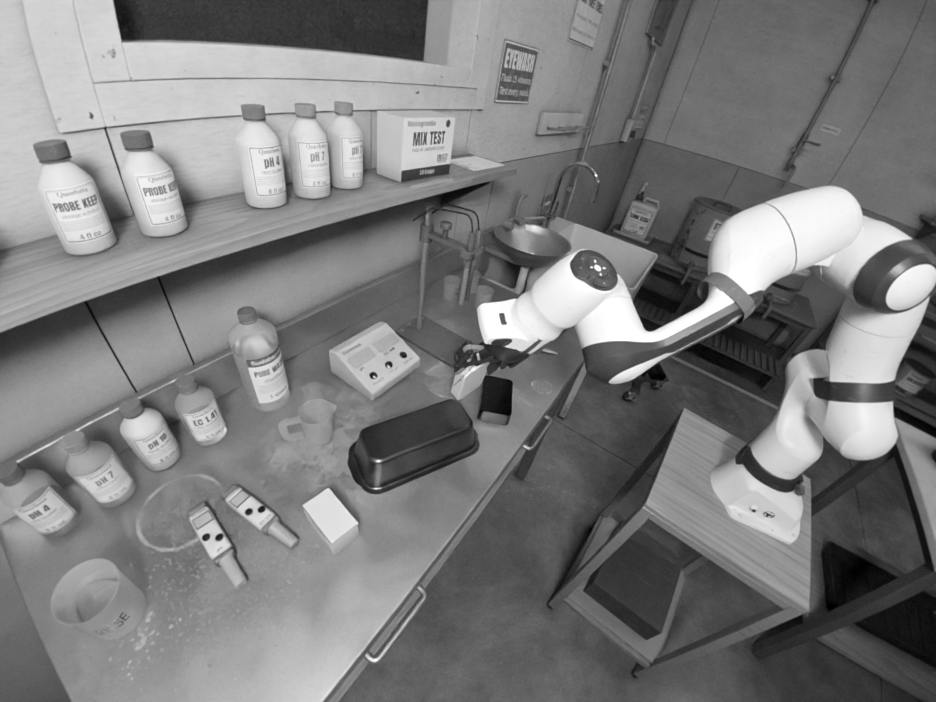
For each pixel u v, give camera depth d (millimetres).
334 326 988
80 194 385
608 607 1183
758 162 2584
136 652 438
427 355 994
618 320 522
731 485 830
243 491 616
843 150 2258
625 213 3318
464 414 761
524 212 1707
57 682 724
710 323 481
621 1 1494
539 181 1682
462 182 887
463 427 735
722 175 2758
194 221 527
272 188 577
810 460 702
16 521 522
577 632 1260
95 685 399
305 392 835
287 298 841
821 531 1401
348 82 700
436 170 868
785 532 789
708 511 822
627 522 882
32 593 456
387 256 1063
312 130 589
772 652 1193
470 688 1099
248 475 662
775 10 2121
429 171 851
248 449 703
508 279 1938
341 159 677
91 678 404
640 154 3025
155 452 608
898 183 2150
